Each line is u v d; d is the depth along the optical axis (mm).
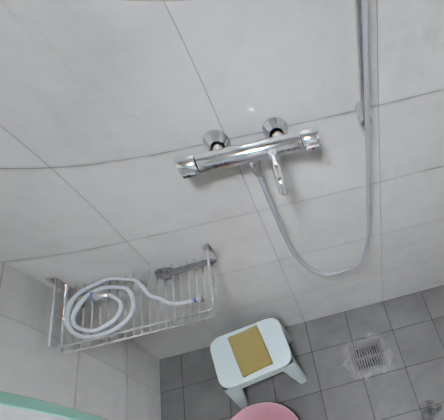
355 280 1688
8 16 777
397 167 1210
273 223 1274
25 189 998
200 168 944
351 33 864
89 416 289
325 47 872
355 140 1088
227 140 981
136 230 1159
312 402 1702
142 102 878
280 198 1193
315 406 1693
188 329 1680
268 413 1637
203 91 884
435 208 1423
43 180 984
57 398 1176
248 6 789
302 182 1163
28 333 1151
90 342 1188
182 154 994
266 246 1358
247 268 1433
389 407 1673
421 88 1011
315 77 918
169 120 918
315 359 1793
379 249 1543
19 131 899
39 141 916
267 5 794
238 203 1168
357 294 1794
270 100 935
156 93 869
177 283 1406
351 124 1043
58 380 1197
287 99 943
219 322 1695
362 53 840
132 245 1204
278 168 920
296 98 947
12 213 1046
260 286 1548
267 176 1113
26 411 1081
